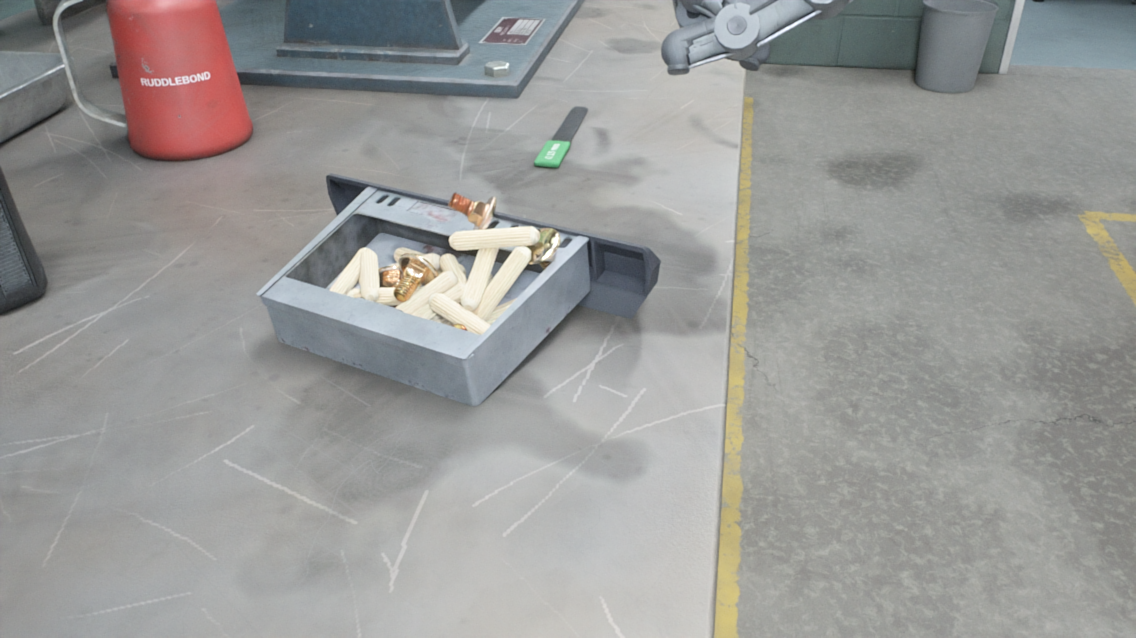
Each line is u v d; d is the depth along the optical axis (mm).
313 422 364
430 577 296
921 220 2552
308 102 685
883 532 1554
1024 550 1518
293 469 341
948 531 1555
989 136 3081
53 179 568
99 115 588
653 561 301
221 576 297
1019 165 2872
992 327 2089
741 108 668
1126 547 1522
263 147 610
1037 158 2919
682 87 709
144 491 331
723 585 1459
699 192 545
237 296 447
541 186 554
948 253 2389
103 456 348
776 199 2674
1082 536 1544
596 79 727
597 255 417
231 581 296
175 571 299
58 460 346
